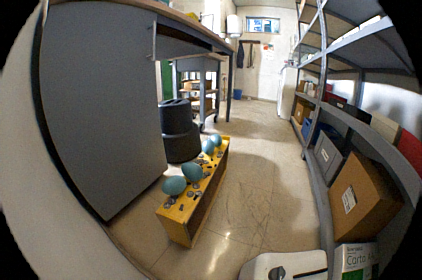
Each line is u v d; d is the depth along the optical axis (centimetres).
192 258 32.8
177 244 37.5
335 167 42.5
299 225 40.4
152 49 35.6
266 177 72.0
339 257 12.5
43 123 15.2
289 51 234.0
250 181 69.7
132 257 27.4
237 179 71.5
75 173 23.5
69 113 19.8
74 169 23.1
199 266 30.0
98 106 28.3
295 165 80.8
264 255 19.3
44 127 15.8
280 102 180.8
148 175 55.6
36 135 8.9
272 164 83.3
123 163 41.7
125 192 43.8
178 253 34.1
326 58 49.6
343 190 30.2
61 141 18.5
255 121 165.2
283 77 164.3
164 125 77.1
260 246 35.9
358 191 20.2
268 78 296.6
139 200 54.4
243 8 221.8
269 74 290.3
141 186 52.3
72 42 12.3
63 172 23.5
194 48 69.0
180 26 47.5
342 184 32.4
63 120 18.3
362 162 23.5
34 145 7.3
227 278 25.5
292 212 47.8
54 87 13.0
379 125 14.9
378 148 12.5
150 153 54.5
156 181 67.8
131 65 34.3
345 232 17.5
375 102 26.5
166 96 255.3
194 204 33.1
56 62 10.7
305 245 30.6
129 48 30.6
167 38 44.7
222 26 198.5
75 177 23.4
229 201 57.8
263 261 17.7
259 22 423.7
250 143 110.4
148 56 37.7
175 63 106.7
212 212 52.2
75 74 17.9
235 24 189.4
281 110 183.0
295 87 156.3
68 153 21.0
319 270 9.2
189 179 39.7
